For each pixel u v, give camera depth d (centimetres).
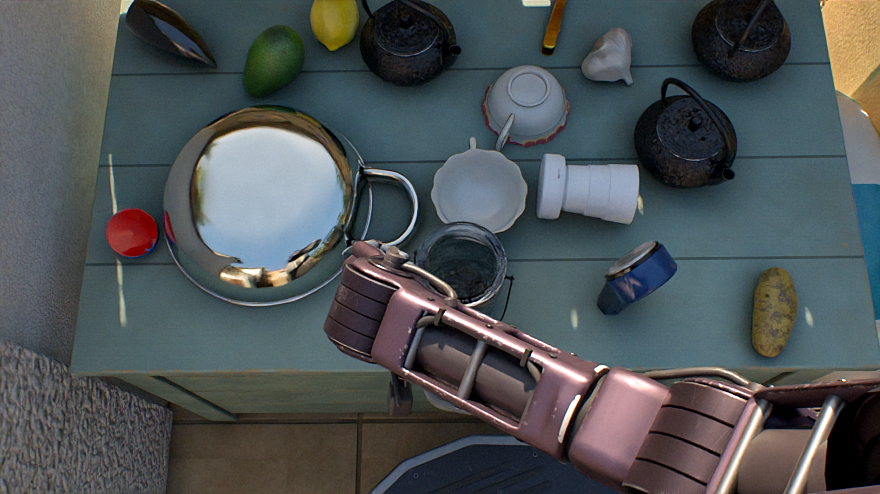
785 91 102.7
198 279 95.0
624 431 48.4
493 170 97.6
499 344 53.7
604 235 97.4
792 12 106.2
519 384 53.5
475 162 97.2
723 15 98.9
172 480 141.6
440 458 117.4
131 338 95.0
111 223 95.1
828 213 97.4
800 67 103.7
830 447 20.6
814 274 95.1
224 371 93.6
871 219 105.5
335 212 93.2
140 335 95.1
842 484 21.5
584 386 50.8
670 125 94.5
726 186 98.9
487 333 54.3
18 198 97.2
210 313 95.7
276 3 108.9
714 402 44.4
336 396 122.8
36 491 97.9
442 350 56.3
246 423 144.4
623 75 101.2
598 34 106.0
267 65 98.5
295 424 144.0
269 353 94.0
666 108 95.1
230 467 142.0
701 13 102.0
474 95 103.7
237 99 104.5
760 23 98.3
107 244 98.8
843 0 138.2
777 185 98.7
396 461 141.5
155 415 136.3
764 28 98.1
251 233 92.1
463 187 98.4
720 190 98.7
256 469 141.8
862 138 109.8
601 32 106.1
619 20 106.6
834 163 99.4
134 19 101.5
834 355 92.1
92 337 95.2
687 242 96.8
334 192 93.7
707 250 96.4
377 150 101.7
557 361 52.3
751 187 98.7
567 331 93.8
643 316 94.1
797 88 102.7
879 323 107.7
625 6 107.2
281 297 94.7
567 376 51.4
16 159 96.6
